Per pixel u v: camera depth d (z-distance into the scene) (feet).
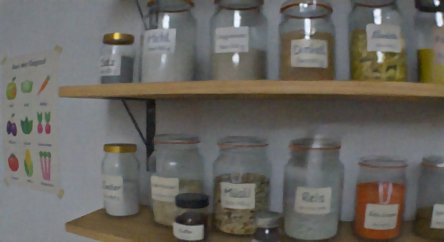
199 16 2.339
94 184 2.625
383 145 2.036
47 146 2.765
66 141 2.696
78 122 2.650
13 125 2.906
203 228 1.731
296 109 2.183
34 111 2.804
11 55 2.906
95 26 2.584
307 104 2.163
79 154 2.658
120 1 2.515
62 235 2.767
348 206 2.106
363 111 2.067
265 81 1.539
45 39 2.753
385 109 2.027
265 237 1.613
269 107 2.229
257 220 1.632
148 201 2.489
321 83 1.473
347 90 1.443
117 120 2.540
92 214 2.138
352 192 2.097
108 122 2.564
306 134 2.170
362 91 1.425
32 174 2.843
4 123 2.952
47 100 2.749
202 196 1.798
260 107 2.245
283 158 2.214
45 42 2.753
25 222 2.920
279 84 1.523
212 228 2.018
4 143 2.962
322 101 2.137
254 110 2.256
